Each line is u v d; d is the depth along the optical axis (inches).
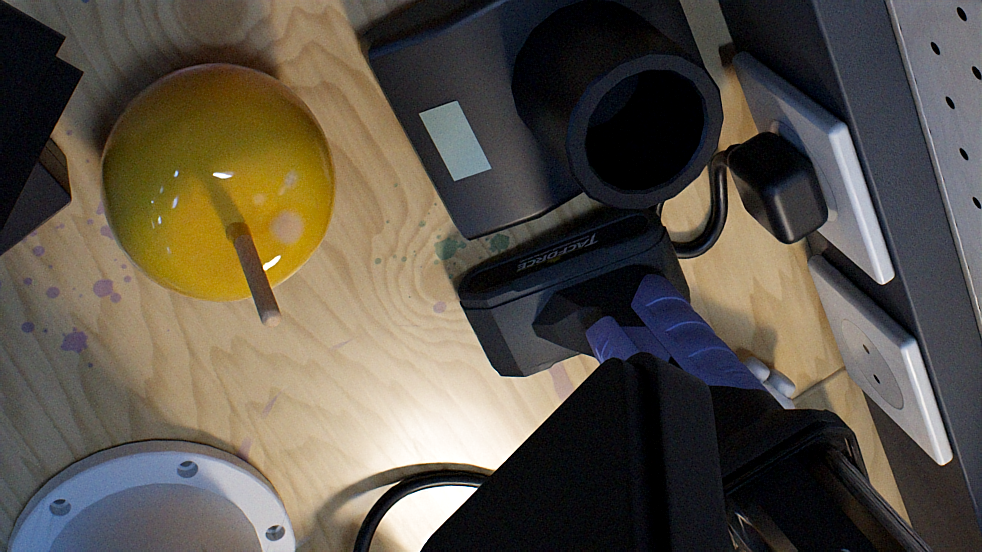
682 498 3.48
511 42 20.62
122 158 17.66
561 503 3.71
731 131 24.78
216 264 17.88
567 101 19.12
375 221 22.15
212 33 19.79
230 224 17.75
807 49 20.85
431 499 24.71
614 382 3.83
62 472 20.98
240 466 22.21
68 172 19.49
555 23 20.50
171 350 21.27
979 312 23.72
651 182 20.11
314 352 22.49
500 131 21.08
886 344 23.93
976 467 25.30
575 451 3.80
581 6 20.74
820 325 27.56
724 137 24.75
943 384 23.97
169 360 21.31
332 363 22.73
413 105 20.65
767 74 22.63
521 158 21.43
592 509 3.56
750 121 24.89
